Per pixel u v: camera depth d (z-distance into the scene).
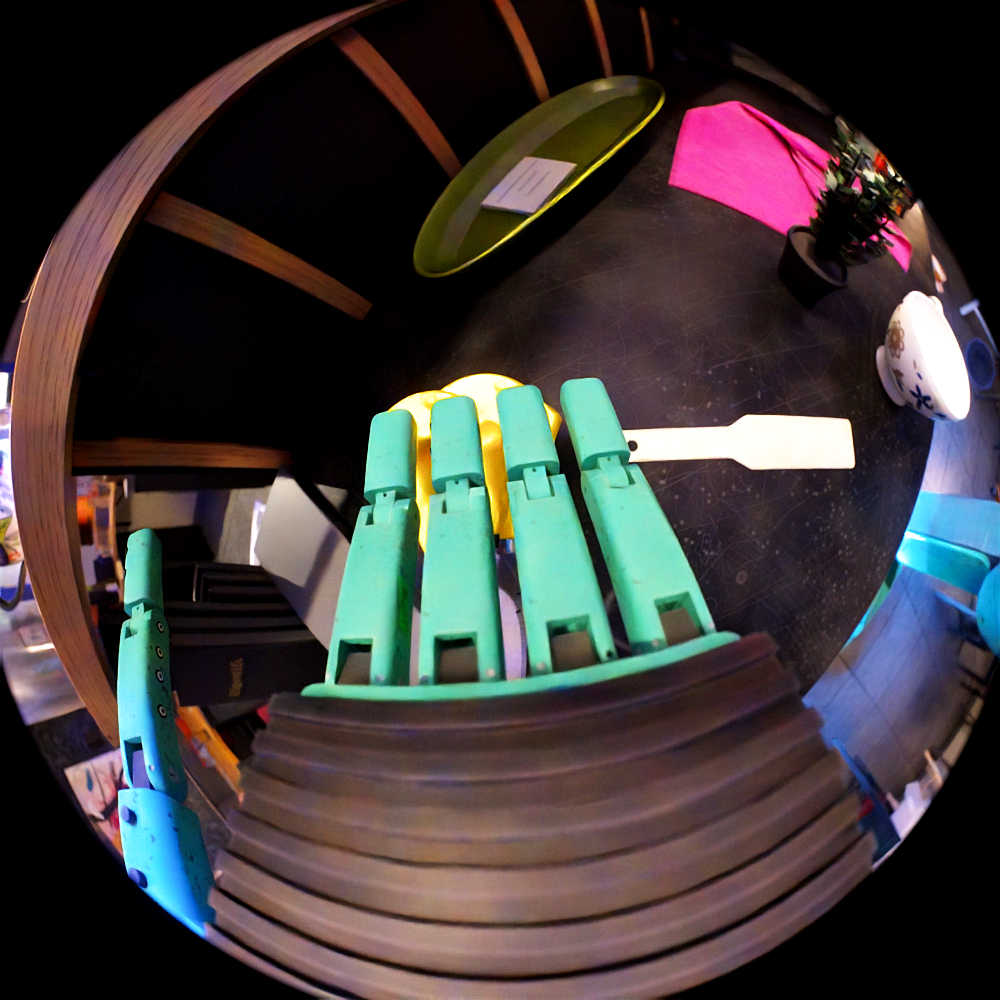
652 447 0.196
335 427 0.275
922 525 0.201
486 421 0.132
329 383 0.276
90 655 0.078
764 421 0.170
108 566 1.096
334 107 0.081
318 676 0.361
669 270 0.182
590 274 0.201
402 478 0.088
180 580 1.597
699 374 0.185
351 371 0.267
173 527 1.710
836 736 0.713
